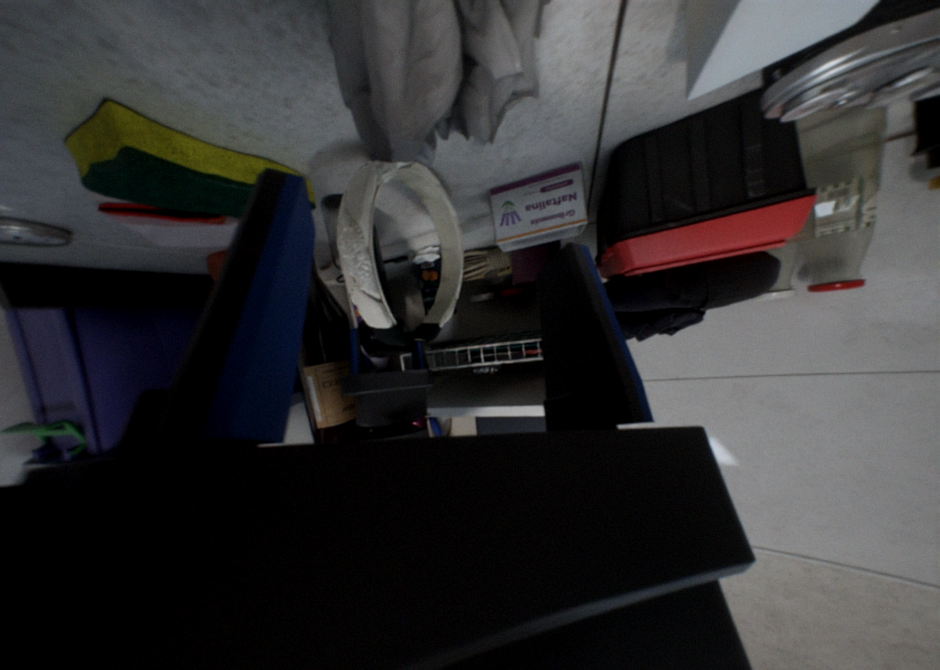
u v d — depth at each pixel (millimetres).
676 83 212
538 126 229
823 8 115
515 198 324
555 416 80
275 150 206
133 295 417
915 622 536
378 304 209
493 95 113
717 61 126
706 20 124
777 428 542
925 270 455
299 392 626
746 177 243
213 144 192
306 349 358
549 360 95
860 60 135
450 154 246
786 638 604
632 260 282
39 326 430
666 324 387
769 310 517
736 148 245
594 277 87
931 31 134
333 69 151
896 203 453
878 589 543
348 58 102
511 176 310
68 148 178
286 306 60
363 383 329
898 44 134
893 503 510
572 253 90
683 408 590
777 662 618
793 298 504
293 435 635
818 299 494
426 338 266
